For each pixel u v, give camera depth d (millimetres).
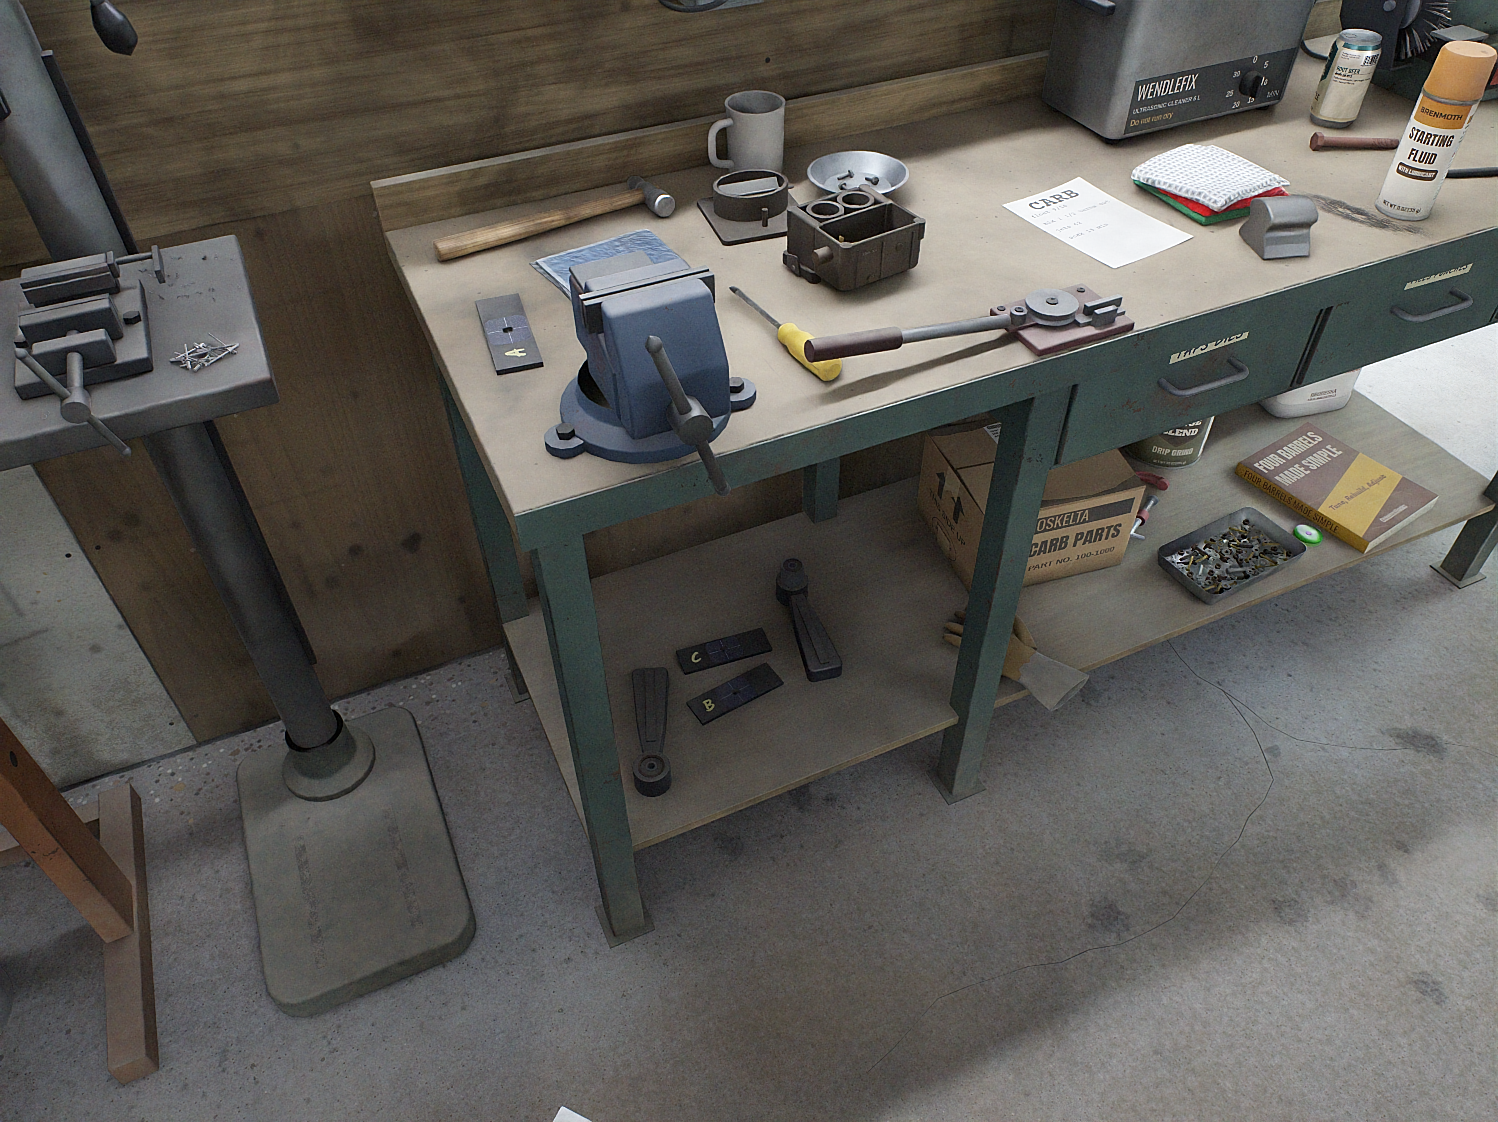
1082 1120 1476
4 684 1693
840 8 1564
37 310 975
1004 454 1369
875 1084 1513
